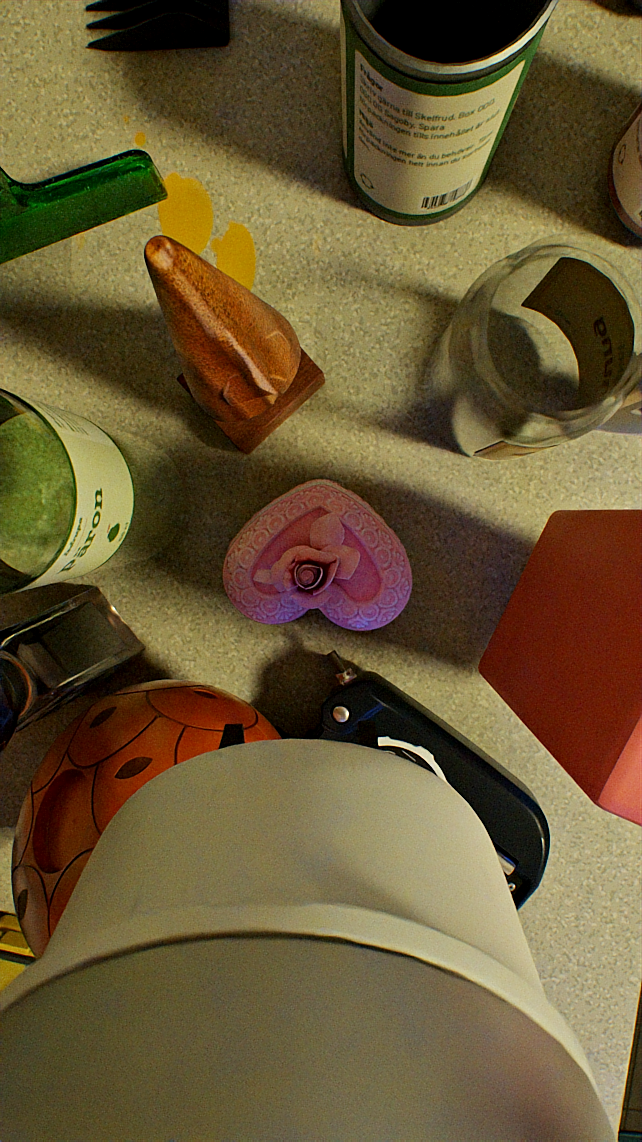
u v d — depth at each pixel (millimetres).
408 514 320
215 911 62
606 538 197
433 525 320
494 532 319
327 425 317
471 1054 53
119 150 306
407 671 330
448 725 308
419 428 315
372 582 278
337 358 313
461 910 83
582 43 291
